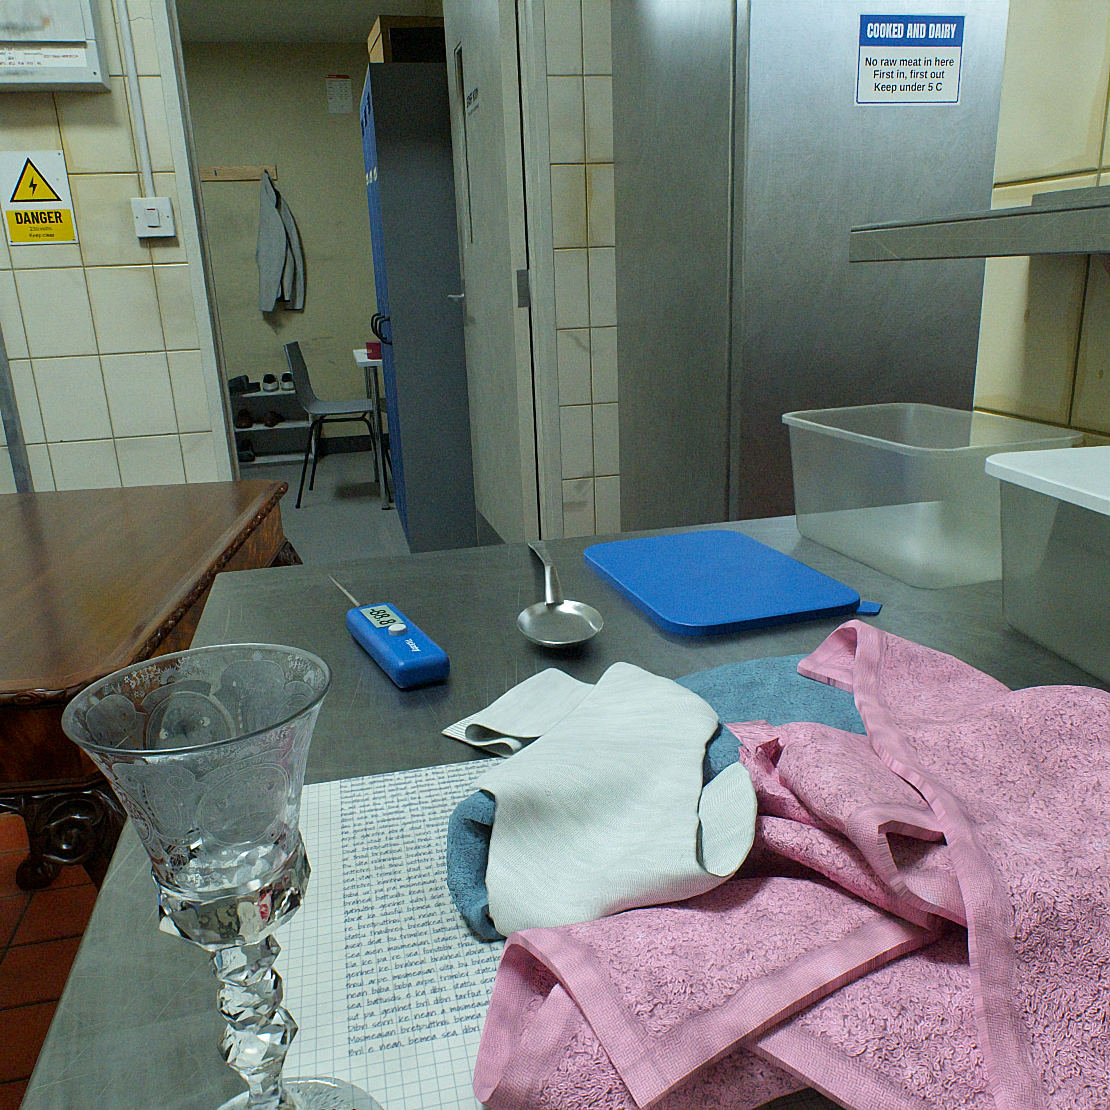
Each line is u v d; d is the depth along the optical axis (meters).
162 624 0.976
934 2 1.658
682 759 0.372
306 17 5.099
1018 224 0.601
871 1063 0.246
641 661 0.577
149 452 2.384
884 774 0.317
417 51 3.322
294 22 5.186
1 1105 1.340
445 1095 0.276
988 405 0.909
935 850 0.284
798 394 1.806
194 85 5.560
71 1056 0.297
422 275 3.478
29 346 2.260
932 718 0.365
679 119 1.930
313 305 6.036
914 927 0.282
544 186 2.412
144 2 2.120
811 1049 0.249
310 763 0.471
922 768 0.330
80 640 0.939
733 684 0.449
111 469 2.375
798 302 1.755
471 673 0.570
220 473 2.433
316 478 5.548
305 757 0.215
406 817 0.419
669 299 2.093
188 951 0.341
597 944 0.280
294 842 0.221
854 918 0.285
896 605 0.651
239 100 5.632
